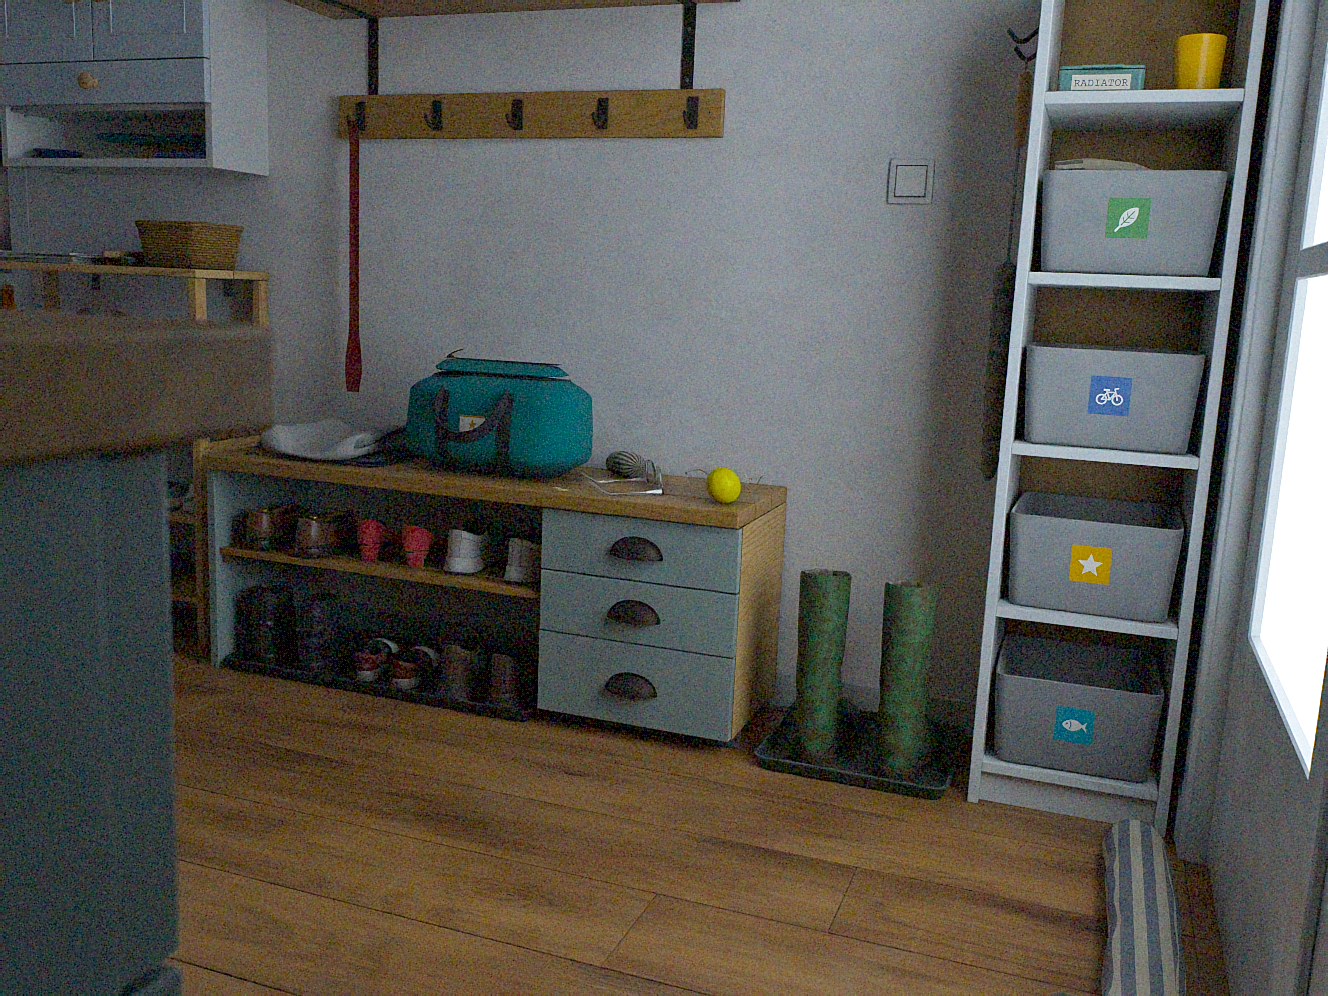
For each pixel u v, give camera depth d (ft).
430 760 6.814
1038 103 5.907
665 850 5.840
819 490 7.661
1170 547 6.017
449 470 7.736
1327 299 4.570
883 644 6.586
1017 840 6.116
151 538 0.729
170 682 0.758
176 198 9.109
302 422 9.006
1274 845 4.140
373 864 5.574
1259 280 5.464
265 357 0.778
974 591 7.406
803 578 6.687
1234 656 5.685
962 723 7.517
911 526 7.485
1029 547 6.279
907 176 7.136
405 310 8.544
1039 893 5.572
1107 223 5.911
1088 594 6.216
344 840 5.799
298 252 8.791
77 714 0.681
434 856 5.677
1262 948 4.158
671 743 7.227
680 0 7.351
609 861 5.703
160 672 0.748
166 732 0.758
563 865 5.644
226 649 8.304
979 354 7.183
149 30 8.184
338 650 8.227
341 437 8.389
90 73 8.416
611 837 5.953
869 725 7.628
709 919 5.213
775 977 4.791
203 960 4.737
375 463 7.774
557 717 7.581
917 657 6.504
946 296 7.201
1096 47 6.652
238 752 6.809
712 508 6.775
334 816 6.053
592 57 7.766
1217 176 5.692
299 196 8.716
